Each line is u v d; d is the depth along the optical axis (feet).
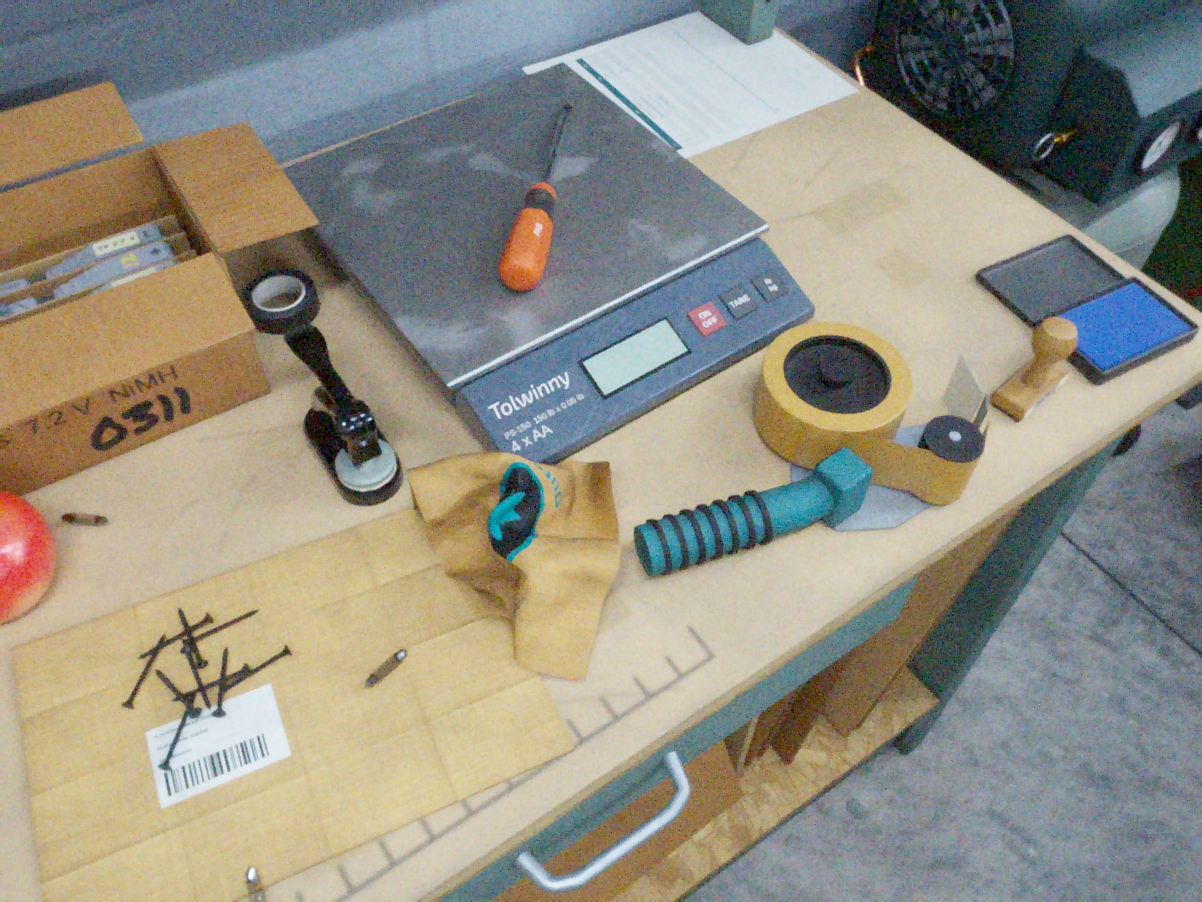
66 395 1.994
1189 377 2.675
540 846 2.196
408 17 3.225
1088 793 4.842
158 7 2.776
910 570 2.306
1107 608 5.469
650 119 3.348
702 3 3.732
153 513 2.350
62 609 2.192
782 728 4.155
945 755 4.947
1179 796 4.840
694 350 2.566
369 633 2.155
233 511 2.357
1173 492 5.958
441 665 2.112
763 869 4.602
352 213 2.733
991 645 5.320
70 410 2.286
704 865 3.975
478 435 2.433
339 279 2.850
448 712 2.048
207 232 2.273
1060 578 5.581
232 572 2.242
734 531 2.184
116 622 2.161
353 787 1.951
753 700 2.415
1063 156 3.434
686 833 3.624
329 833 1.897
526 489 2.125
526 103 3.065
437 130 2.973
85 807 1.919
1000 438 2.531
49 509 2.353
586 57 3.574
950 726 5.039
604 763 2.001
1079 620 5.421
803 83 3.495
